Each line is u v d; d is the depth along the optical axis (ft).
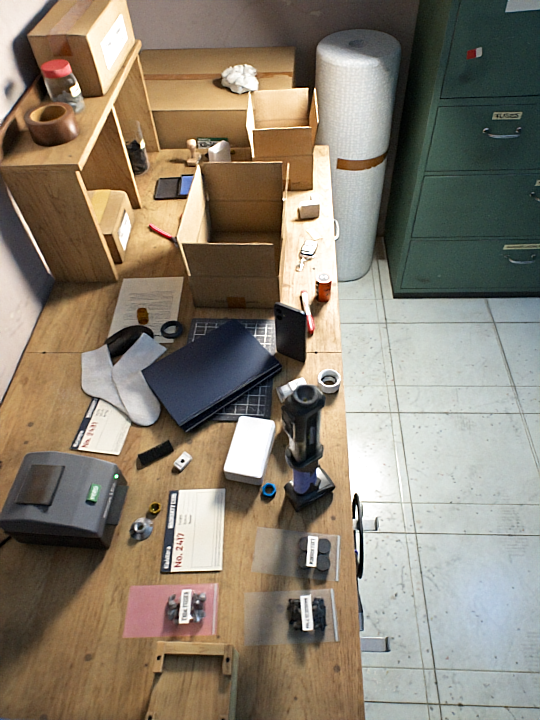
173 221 5.139
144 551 3.096
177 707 2.381
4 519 2.848
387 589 5.528
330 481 3.247
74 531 2.867
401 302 8.188
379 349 7.607
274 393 3.777
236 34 6.742
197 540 3.115
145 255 4.828
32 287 4.332
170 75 6.327
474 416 6.820
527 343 7.551
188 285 4.544
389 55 5.930
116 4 4.554
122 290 4.538
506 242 7.247
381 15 6.513
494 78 5.540
